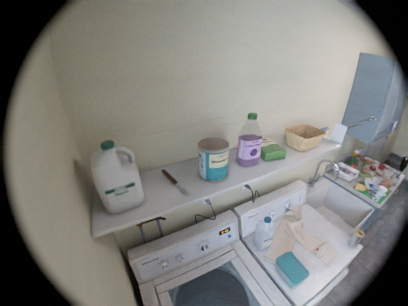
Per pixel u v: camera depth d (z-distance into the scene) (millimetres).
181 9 651
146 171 877
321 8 949
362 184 1689
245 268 1021
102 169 550
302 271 912
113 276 656
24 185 261
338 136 1144
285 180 1571
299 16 907
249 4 759
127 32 605
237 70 884
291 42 960
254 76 946
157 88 746
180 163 941
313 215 1379
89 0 500
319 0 917
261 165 927
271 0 795
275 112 1139
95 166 544
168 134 861
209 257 1097
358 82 1398
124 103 710
